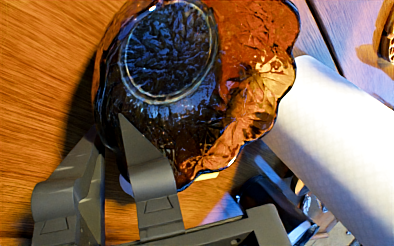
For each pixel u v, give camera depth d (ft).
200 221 1.385
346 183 0.800
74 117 0.686
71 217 0.370
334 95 0.898
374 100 0.884
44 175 0.728
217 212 1.432
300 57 1.058
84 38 0.591
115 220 1.010
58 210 0.364
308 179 0.945
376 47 1.437
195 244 0.351
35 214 0.358
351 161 0.791
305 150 0.916
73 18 0.554
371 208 0.739
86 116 0.705
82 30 0.579
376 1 1.179
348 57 1.305
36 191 0.366
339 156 0.820
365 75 1.548
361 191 0.762
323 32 1.094
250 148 1.250
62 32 0.557
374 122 0.800
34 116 0.622
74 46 0.589
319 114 0.891
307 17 0.965
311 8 0.976
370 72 1.570
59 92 0.627
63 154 0.727
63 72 0.607
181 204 1.196
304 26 0.984
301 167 0.954
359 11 1.141
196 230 0.376
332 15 1.043
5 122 0.589
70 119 0.683
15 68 0.541
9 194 0.695
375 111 0.828
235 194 1.428
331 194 0.858
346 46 1.236
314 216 2.770
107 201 0.929
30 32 0.520
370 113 0.824
